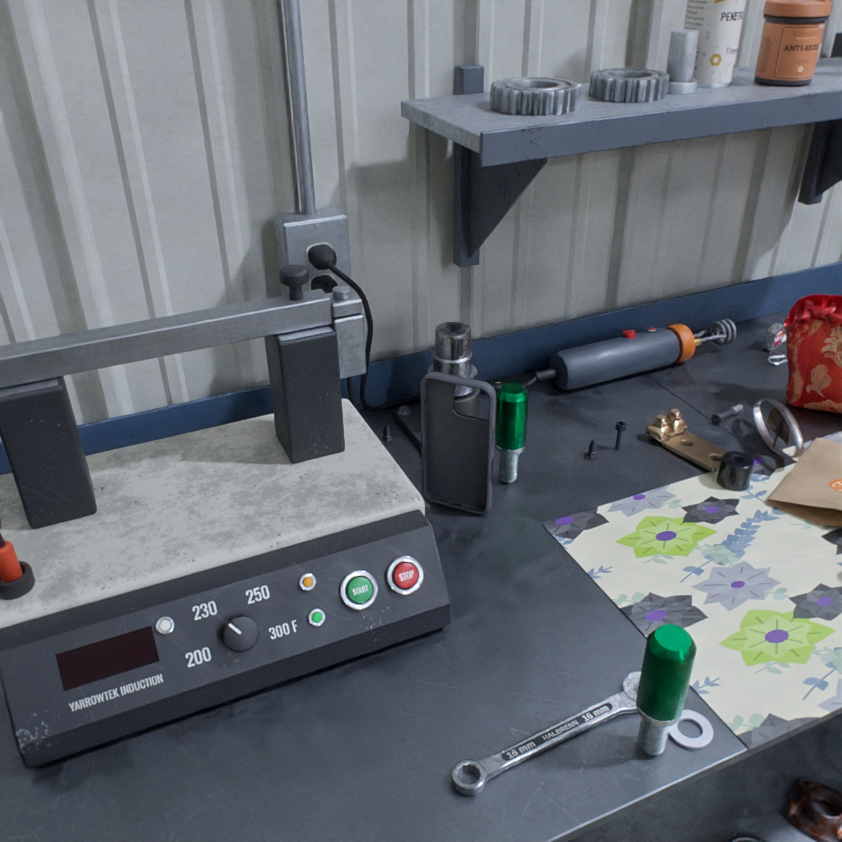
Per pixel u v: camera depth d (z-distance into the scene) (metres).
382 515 0.793
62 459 0.747
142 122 0.907
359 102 0.995
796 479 0.981
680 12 1.115
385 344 1.174
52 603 0.691
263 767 0.673
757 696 0.725
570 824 0.628
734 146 1.262
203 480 0.834
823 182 1.304
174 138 0.929
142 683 0.682
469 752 0.682
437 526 0.933
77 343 0.720
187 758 0.681
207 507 0.796
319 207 1.037
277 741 0.694
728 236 1.346
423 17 0.974
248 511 0.790
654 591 0.838
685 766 0.669
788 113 0.959
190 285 1.017
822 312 1.070
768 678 0.742
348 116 0.993
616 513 0.947
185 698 0.696
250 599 0.718
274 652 0.719
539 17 1.033
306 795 0.651
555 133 0.845
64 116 0.872
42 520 0.767
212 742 0.694
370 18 0.954
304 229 0.975
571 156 1.152
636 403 1.159
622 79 0.938
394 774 0.666
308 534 0.767
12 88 0.842
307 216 0.987
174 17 0.872
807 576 0.854
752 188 1.309
